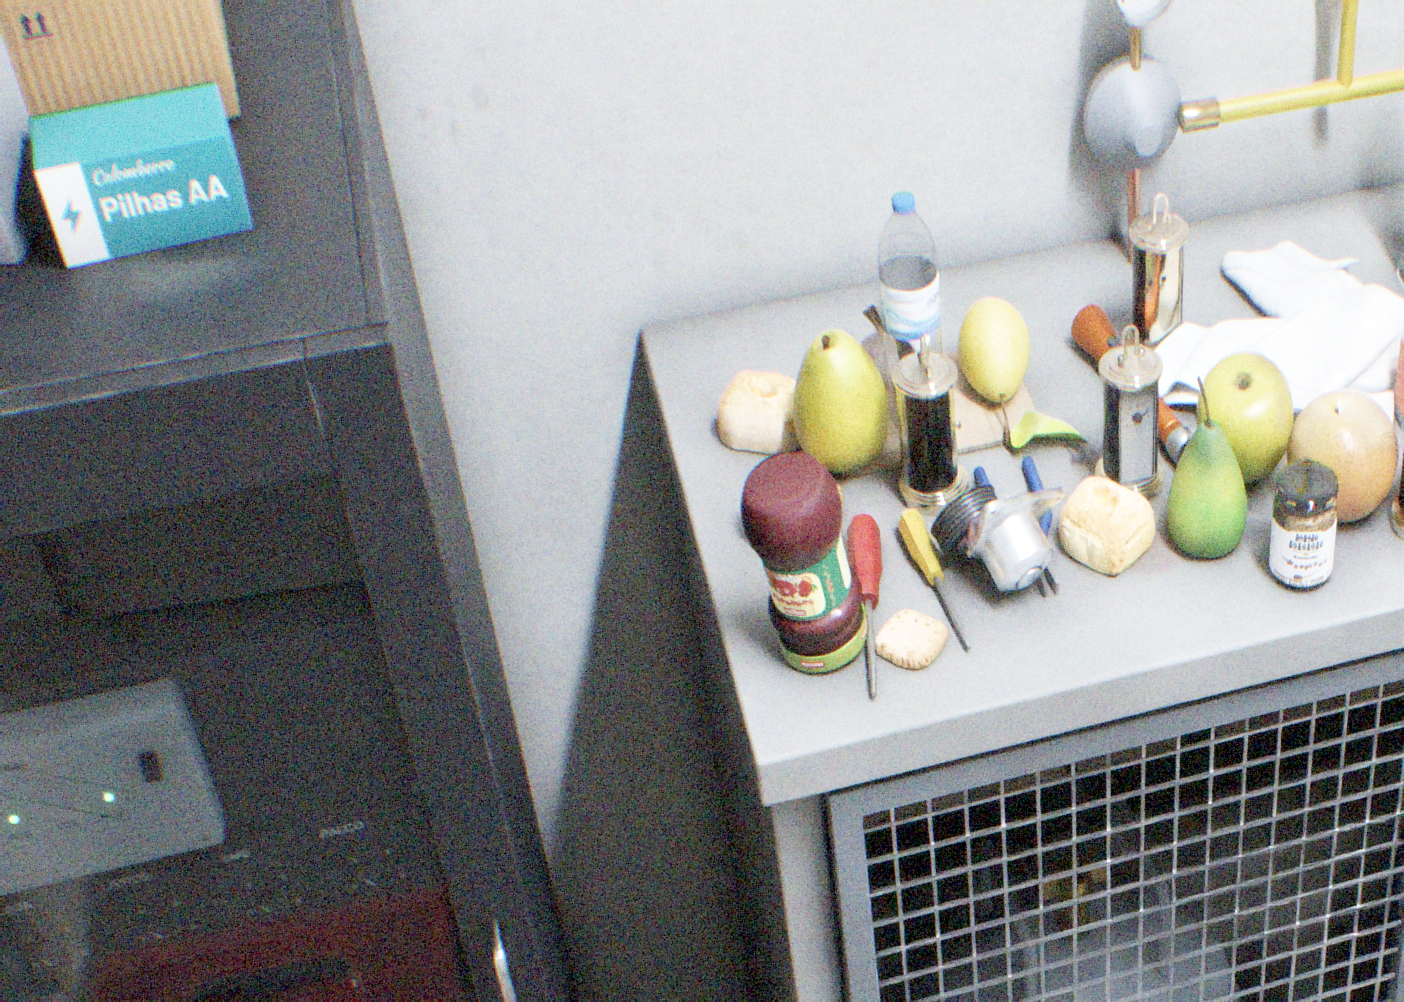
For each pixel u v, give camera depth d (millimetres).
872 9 1790
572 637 2067
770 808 1625
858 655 1624
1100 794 2593
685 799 2236
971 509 1648
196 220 1292
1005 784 2653
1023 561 1625
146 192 1271
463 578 1560
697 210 1846
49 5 1307
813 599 1564
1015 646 1634
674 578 2066
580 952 2316
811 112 1827
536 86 1735
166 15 1335
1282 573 1672
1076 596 1672
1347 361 1804
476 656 1518
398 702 1392
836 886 1673
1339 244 1995
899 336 1722
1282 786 1773
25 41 1313
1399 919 1938
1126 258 1973
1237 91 1953
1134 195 1928
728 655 1623
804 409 1712
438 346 1841
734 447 1777
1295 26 1933
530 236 1809
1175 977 2153
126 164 1257
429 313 1820
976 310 1797
